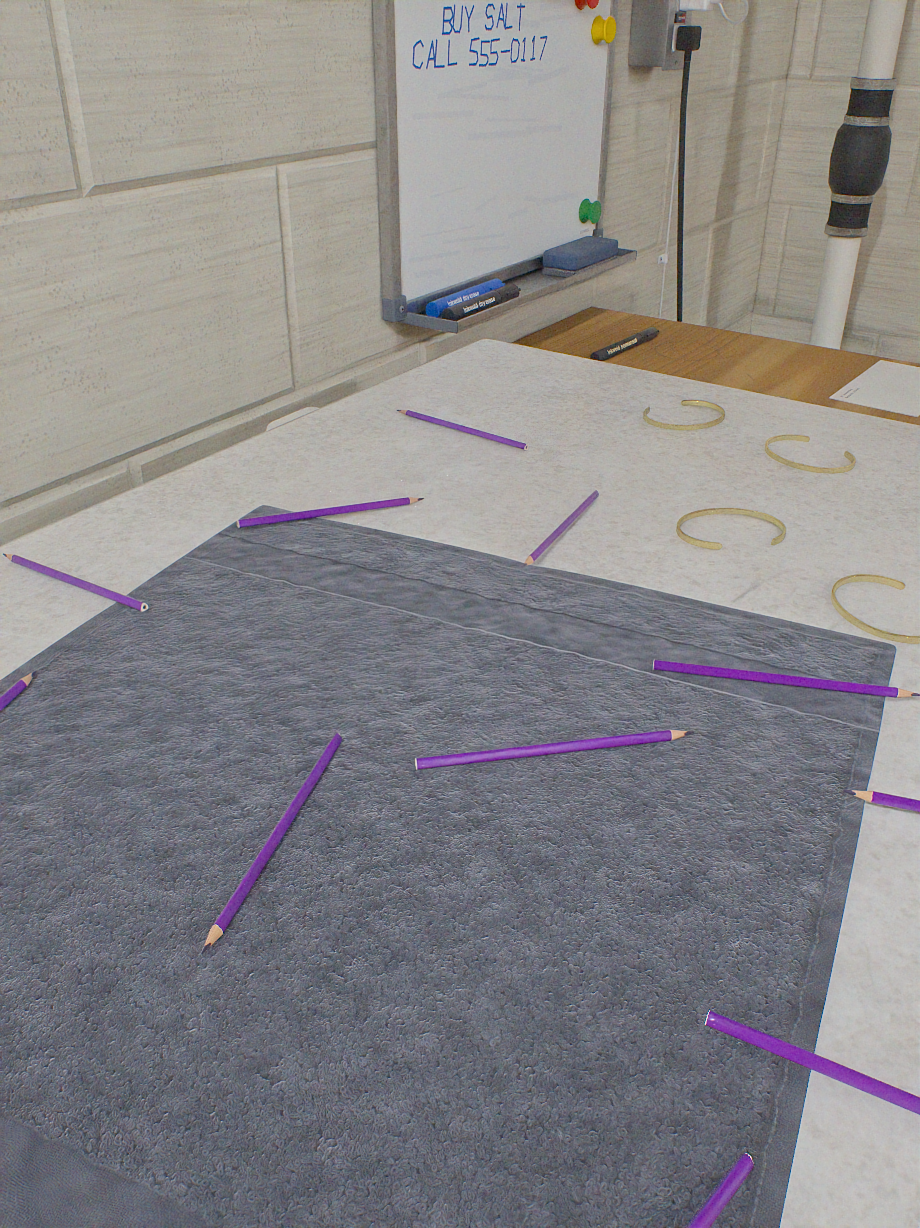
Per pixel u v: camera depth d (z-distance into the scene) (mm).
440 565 562
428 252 1075
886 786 416
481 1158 278
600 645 495
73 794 401
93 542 591
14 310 723
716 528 613
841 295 1606
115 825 387
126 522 614
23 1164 276
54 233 731
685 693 462
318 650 490
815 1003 322
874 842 389
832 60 1736
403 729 438
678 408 788
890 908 361
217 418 916
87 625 507
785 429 752
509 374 853
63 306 754
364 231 1002
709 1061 304
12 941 340
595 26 1205
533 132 1171
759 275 1957
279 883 363
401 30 945
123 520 616
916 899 364
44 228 724
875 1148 286
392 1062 303
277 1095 294
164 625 508
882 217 1797
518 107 1132
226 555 570
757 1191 271
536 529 610
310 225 939
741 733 438
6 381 734
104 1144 281
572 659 485
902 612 532
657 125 1444
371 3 921
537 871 369
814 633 506
